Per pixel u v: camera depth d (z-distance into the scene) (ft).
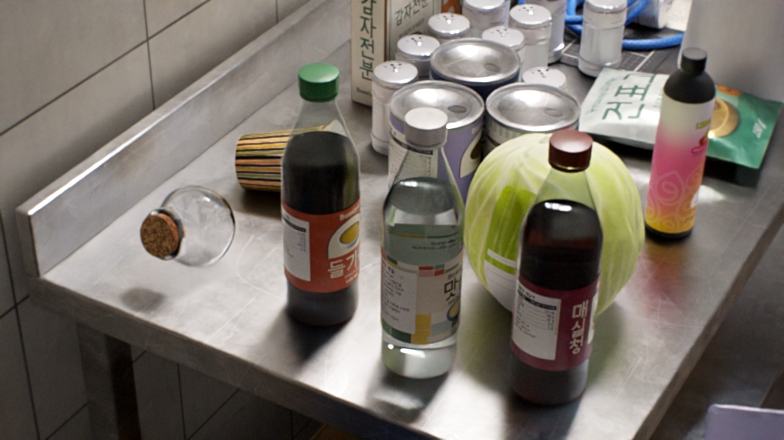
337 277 4.516
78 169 4.890
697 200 5.020
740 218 5.171
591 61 5.953
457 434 4.234
